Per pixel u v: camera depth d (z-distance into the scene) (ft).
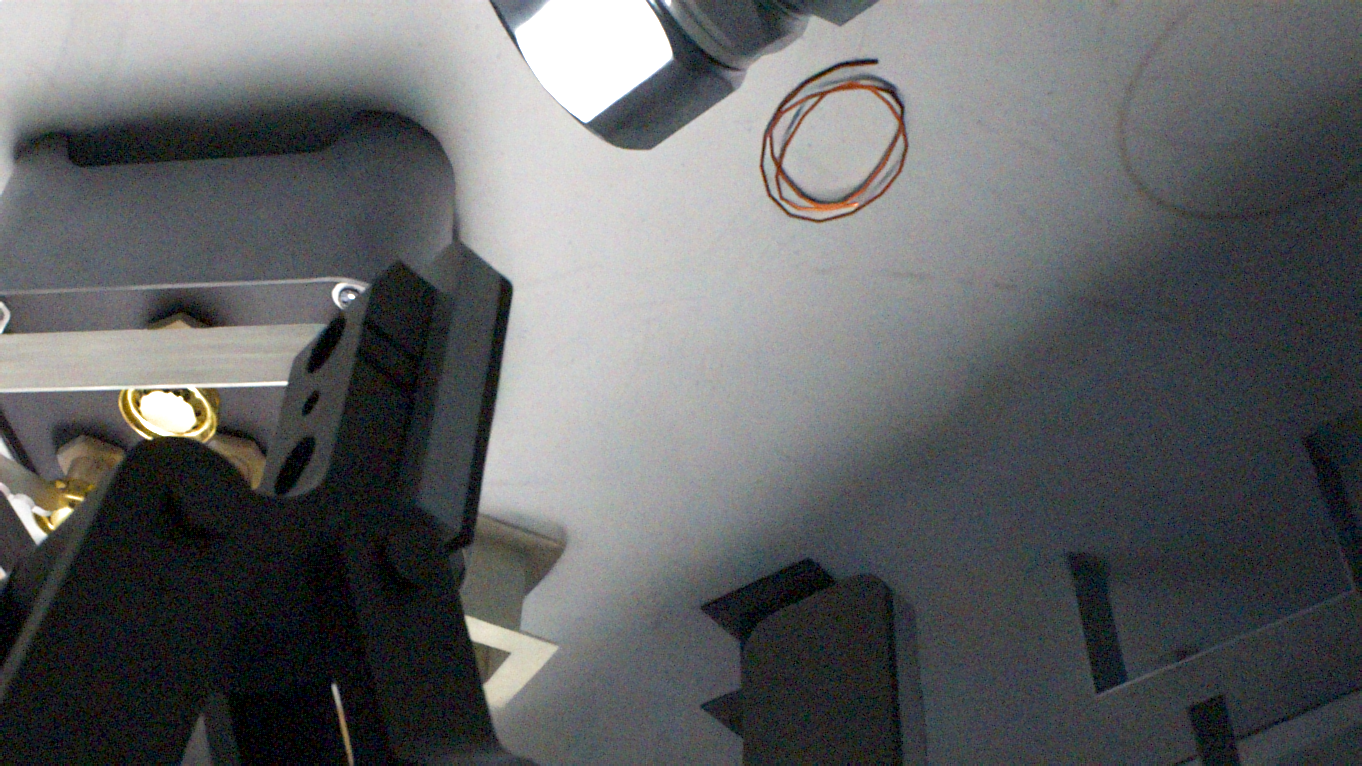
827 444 1.236
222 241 0.926
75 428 1.064
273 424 1.034
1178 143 0.945
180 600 0.291
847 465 1.257
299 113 1.001
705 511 1.332
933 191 1.001
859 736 0.506
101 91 1.003
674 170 1.009
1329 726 1.484
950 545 1.339
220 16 0.942
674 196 1.028
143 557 0.288
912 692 0.515
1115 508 1.270
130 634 0.279
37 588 0.323
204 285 0.905
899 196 1.008
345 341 0.398
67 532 0.312
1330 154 0.940
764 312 1.114
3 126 1.038
